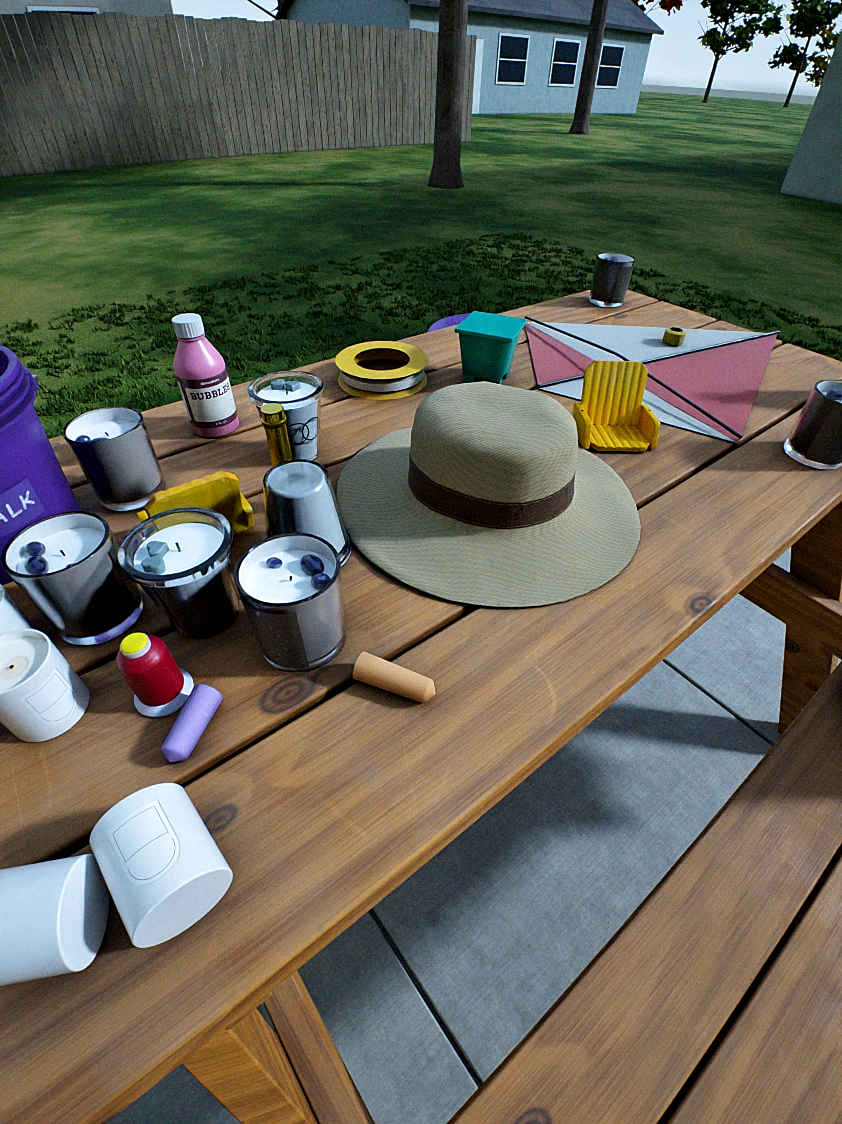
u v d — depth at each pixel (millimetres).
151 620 477
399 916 933
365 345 863
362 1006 839
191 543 432
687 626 486
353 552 548
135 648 369
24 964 256
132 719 405
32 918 260
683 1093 471
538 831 1044
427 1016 831
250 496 624
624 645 467
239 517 551
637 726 1216
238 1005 288
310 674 439
